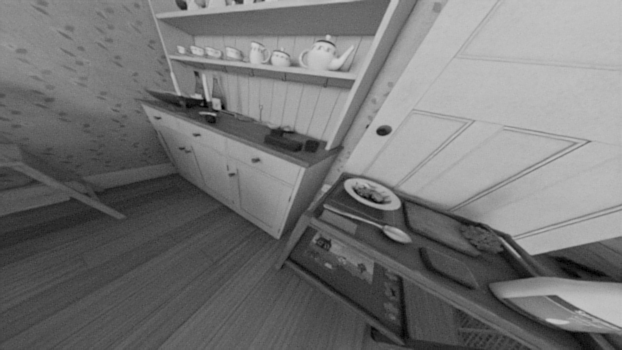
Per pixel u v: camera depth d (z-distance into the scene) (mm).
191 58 761
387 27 363
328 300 688
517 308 256
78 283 575
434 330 663
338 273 629
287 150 504
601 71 301
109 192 1018
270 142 523
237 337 528
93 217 832
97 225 795
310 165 443
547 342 209
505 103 379
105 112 853
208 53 717
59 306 513
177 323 531
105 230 779
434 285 260
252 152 564
